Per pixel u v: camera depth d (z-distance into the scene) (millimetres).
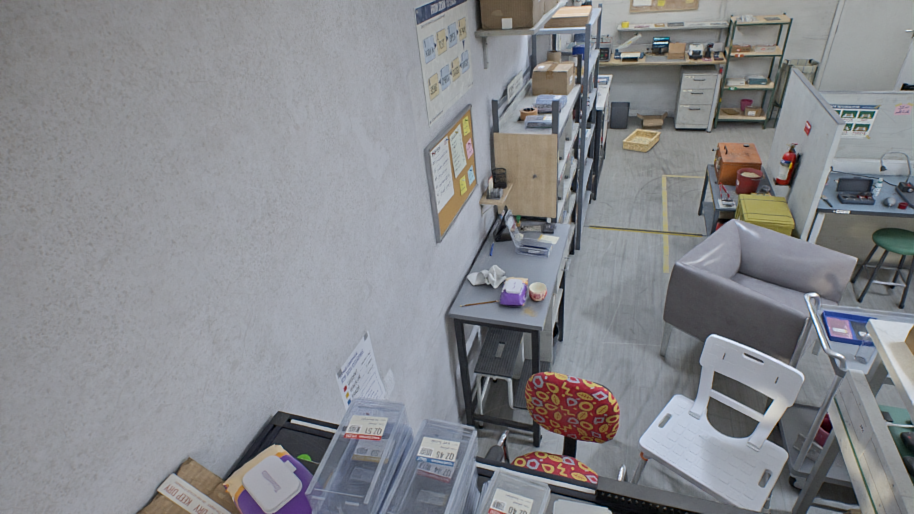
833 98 3257
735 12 5960
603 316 3553
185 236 920
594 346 3313
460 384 2730
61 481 751
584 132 3712
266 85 1081
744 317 2593
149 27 813
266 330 1160
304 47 1190
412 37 1739
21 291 676
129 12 779
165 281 889
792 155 3382
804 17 5785
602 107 4482
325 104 1292
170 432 931
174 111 872
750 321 2576
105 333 793
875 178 3307
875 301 3438
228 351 1052
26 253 677
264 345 1159
